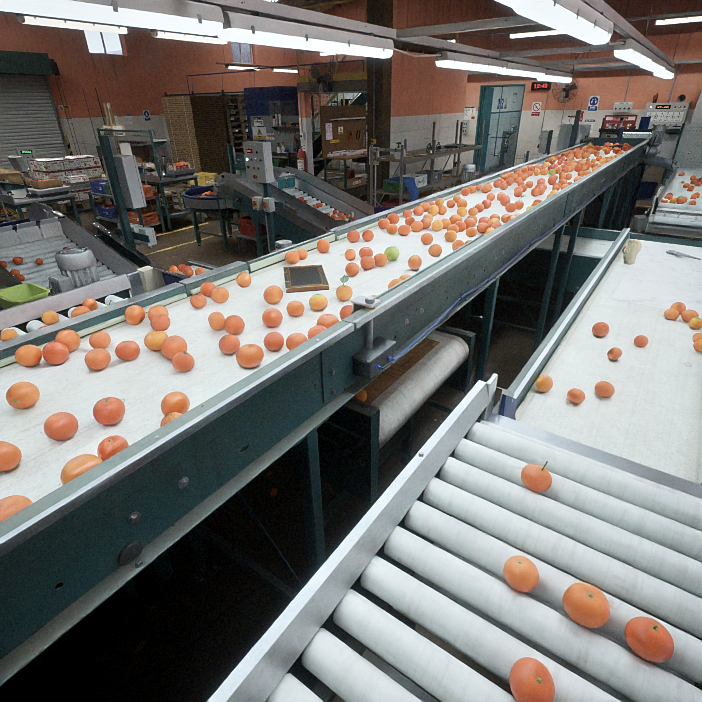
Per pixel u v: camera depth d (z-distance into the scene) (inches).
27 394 36.96
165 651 67.11
